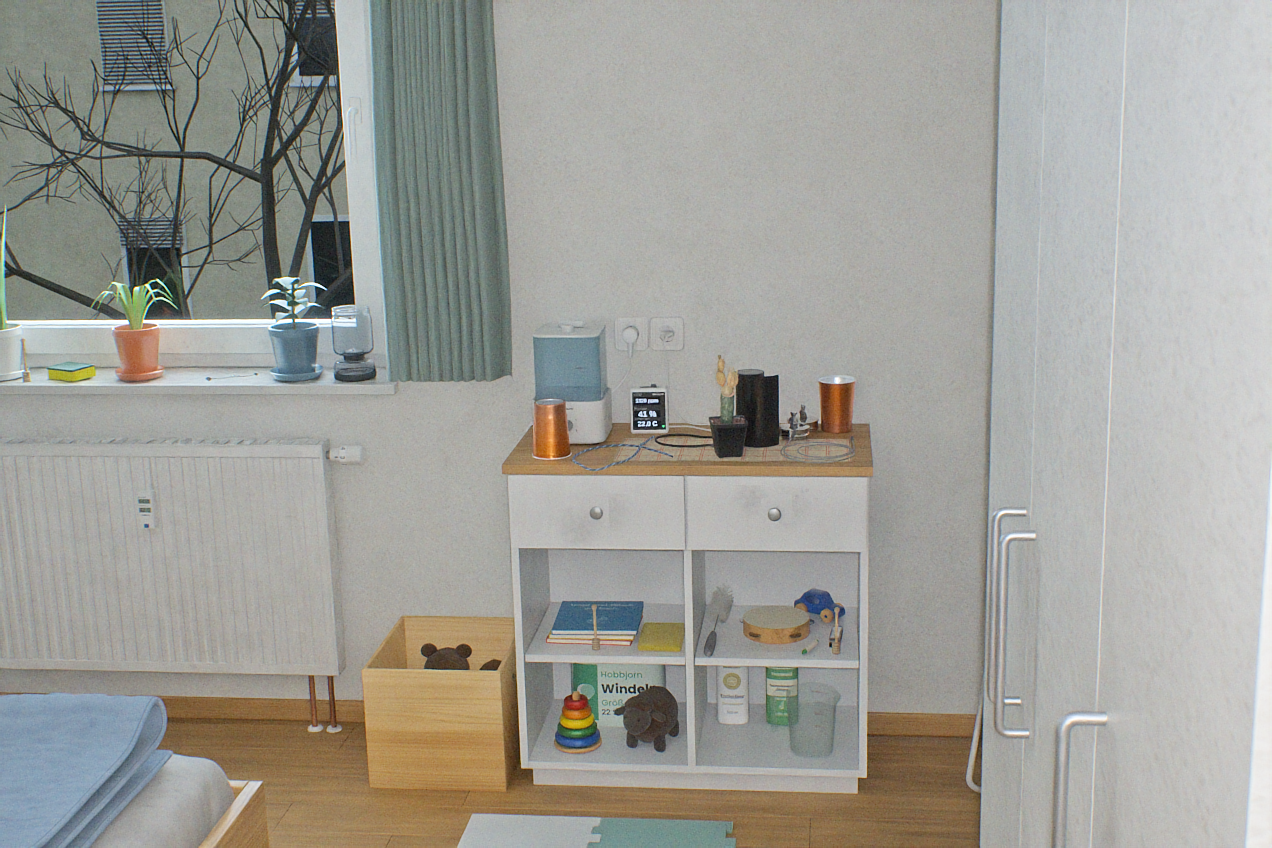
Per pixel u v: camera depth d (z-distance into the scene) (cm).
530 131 384.6
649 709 378.0
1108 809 134.4
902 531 397.6
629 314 392.4
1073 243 155.1
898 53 371.0
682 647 378.4
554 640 382.9
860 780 385.4
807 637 382.6
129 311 408.7
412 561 413.8
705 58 376.1
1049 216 172.6
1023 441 195.8
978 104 371.7
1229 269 93.6
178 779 284.2
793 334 389.1
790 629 378.3
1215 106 97.2
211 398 409.5
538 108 383.1
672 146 381.7
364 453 401.7
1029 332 190.1
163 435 413.3
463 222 378.3
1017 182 203.1
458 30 367.5
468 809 376.0
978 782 382.9
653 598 407.7
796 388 392.1
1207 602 98.9
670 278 389.2
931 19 368.4
